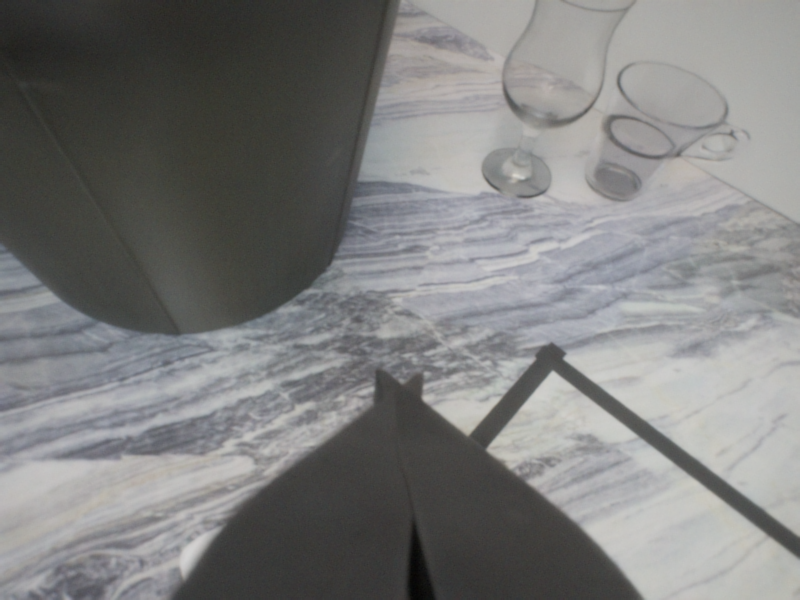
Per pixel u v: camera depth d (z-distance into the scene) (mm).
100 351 325
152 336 334
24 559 259
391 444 76
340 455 71
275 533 53
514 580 50
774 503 317
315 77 211
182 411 309
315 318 355
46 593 252
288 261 312
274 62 191
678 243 433
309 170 257
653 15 447
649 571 288
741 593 287
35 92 169
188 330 329
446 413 327
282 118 216
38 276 302
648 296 398
